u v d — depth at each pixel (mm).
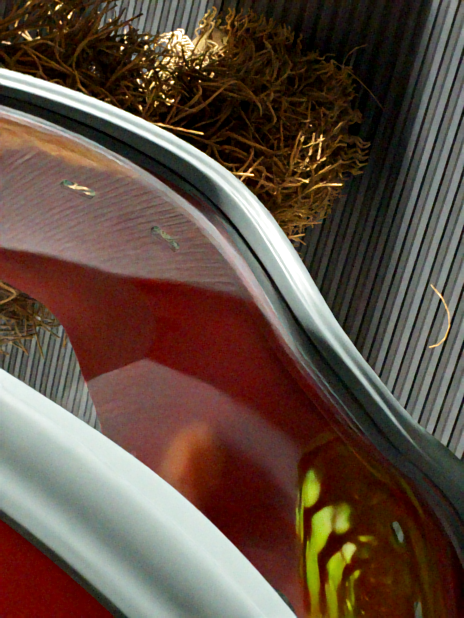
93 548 105
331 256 455
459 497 165
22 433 104
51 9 336
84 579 105
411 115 429
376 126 437
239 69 382
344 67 410
